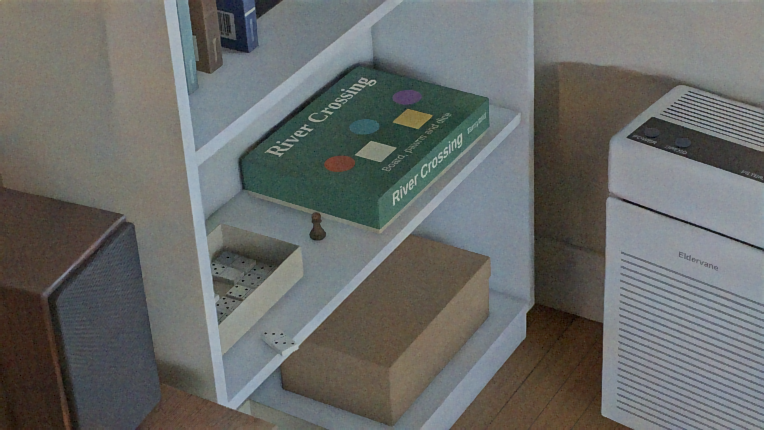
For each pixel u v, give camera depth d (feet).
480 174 8.569
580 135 8.617
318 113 7.938
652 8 8.027
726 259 7.423
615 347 8.113
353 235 7.416
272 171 7.558
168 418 5.967
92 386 5.560
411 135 7.726
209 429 5.906
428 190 7.688
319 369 8.109
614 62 8.290
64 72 5.876
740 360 7.644
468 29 8.153
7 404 5.618
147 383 5.893
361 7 6.766
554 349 8.944
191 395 6.066
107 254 5.489
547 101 8.617
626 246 7.764
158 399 5.988
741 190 7.194
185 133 5.743
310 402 8.230
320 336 8.066
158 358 6.410
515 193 8.513
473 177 8.603
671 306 7.757
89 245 5.478
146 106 5.748
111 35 5.663
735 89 8.015
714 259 7.467
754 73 7.919
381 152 7.616
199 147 5.921
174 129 5.733
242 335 6.848
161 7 5.477
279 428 7.989
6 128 6.192
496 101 8.283
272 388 8.334
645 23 8.088
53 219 5.618
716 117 7.609
